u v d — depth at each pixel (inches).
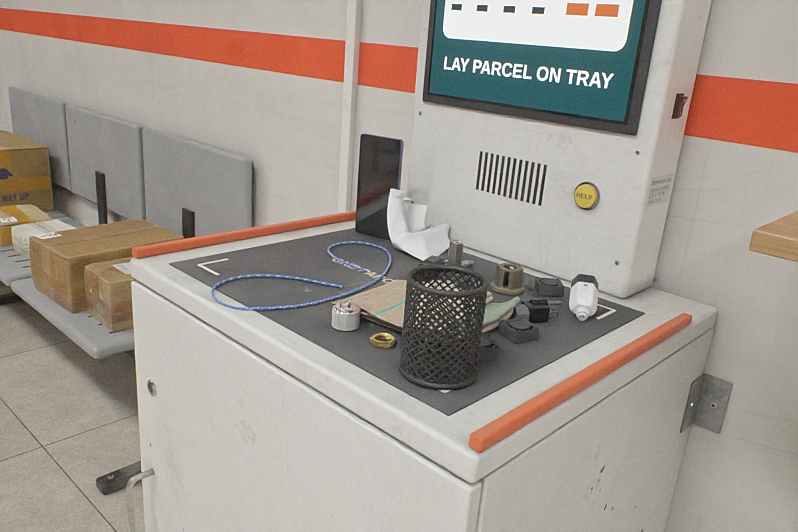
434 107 43.15
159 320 35.90
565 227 38.22
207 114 68.51
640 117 34.10
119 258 65.29
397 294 32.81
